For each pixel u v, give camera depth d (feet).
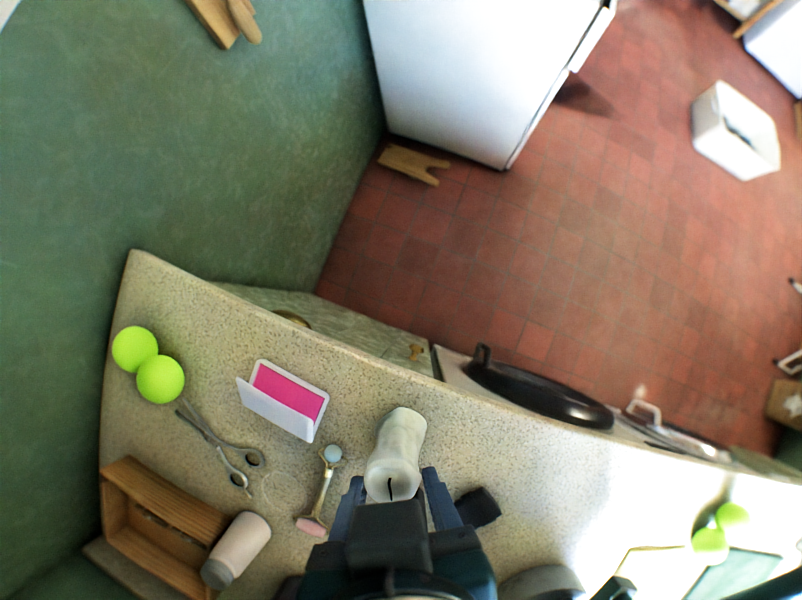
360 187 4.012
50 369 0.765
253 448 1.050
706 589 1.018
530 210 4.006
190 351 1.053
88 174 0.740
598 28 1.355
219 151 1.428
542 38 1.633
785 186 3.998
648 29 4.021
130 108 0.791
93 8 0.443
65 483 0.845
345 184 3.577
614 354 3.993
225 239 1.830
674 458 1.049
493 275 4.002
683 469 1.045
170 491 0.997
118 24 0.555
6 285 0.532
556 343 3.996
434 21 1.807
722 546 0.857
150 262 1.055
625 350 3.993
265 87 1.511
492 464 1.048
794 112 3.986
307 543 1.048
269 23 1.225
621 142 4.009
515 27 1.628
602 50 4.019
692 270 3.996
